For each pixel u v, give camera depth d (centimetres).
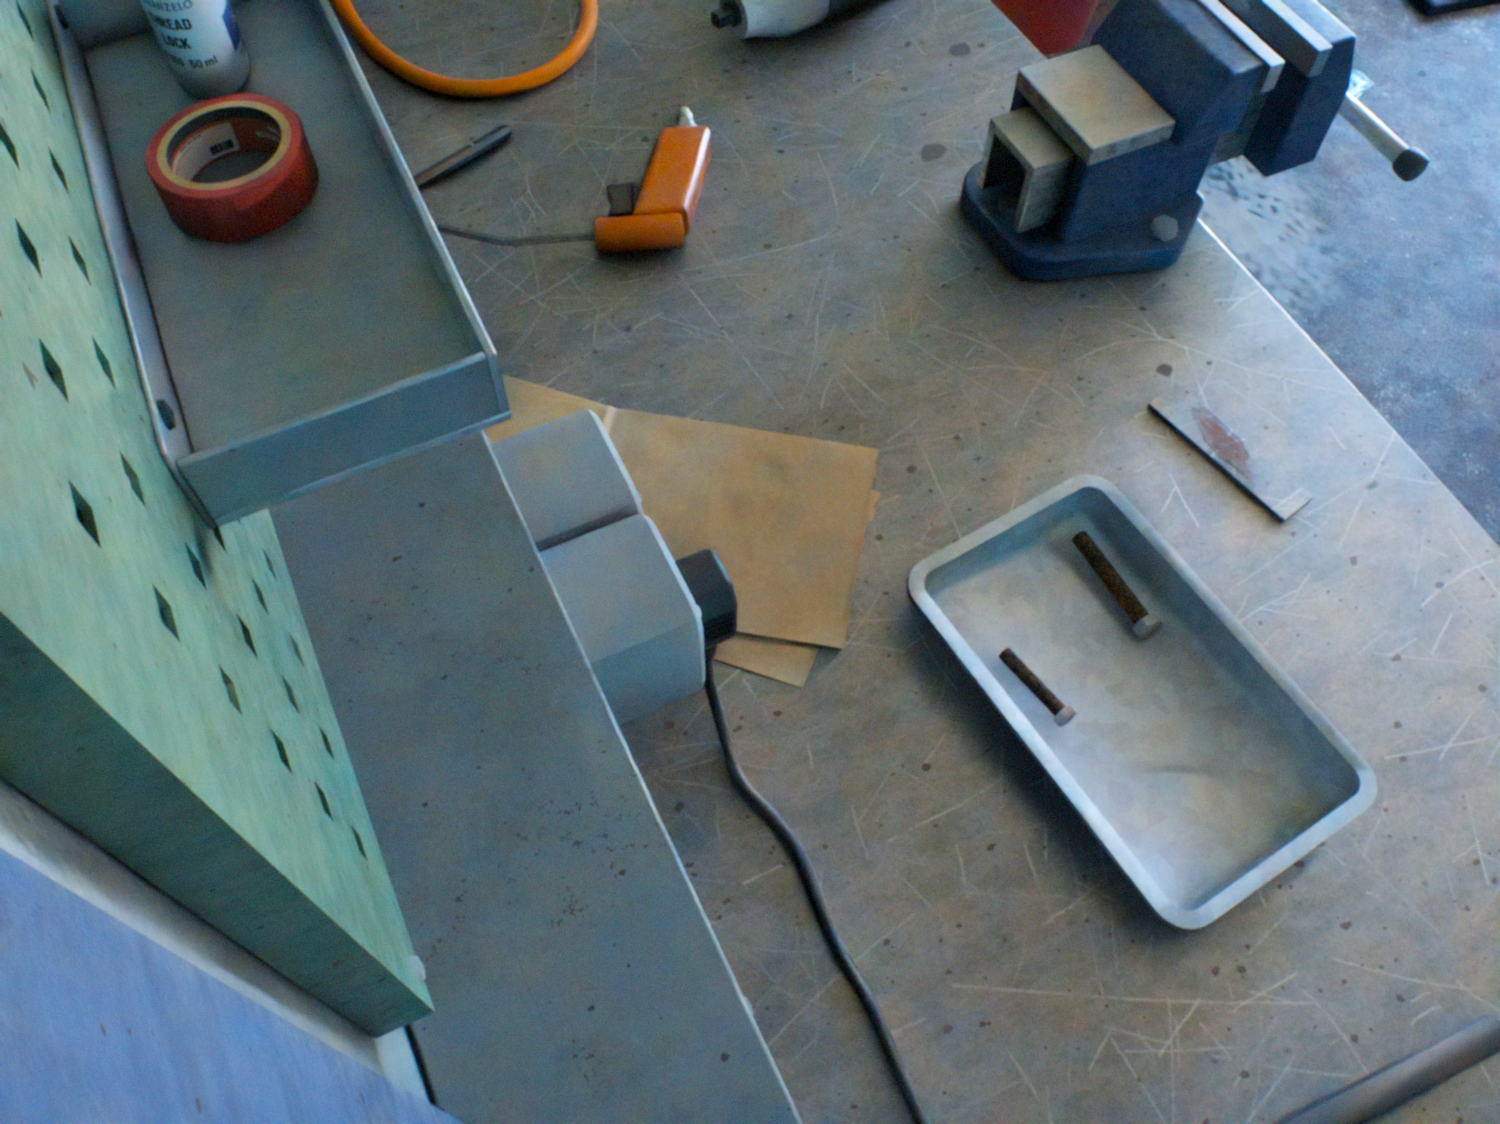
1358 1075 60.7
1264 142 89.3
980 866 66.3
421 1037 44.5
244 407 36.0
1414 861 66.5
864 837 67.2
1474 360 203.1
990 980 63.2
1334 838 67.2
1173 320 87.0
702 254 90.0
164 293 38.3
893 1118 59.7
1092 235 88.3
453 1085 43.7
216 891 25.4
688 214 88.7
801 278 88.8
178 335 37.4
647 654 55.2
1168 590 73.9
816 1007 62.4
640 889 47.5
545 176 94.3
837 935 63.8
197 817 22.6
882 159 95.5
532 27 104.0
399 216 40.1
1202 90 80.3
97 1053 13.4
